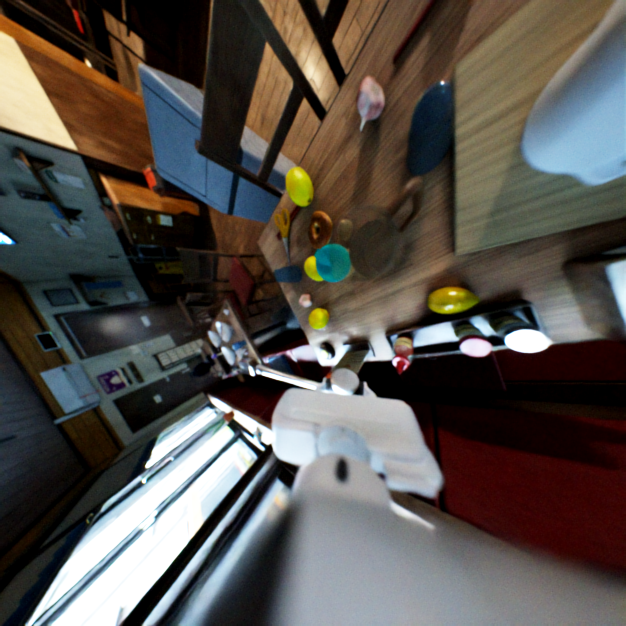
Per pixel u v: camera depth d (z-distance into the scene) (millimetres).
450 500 354
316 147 361
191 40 1278
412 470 135
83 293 2660
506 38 179
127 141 1859
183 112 517
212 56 353
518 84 184
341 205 374
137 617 456
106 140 1712
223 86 398
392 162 289
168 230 2279
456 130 223
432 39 217
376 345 456
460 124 219
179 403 3144
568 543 253
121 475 1477
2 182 1469
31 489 1551
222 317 1279
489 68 192
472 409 516
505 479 345
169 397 3071
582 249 205
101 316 2828
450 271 295
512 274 249
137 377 2852
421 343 370
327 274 341
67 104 1574
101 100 1804
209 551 545
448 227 275
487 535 239
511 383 500
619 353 359
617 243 190
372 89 244
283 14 843
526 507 301
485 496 336
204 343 2265
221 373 2148
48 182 1598
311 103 485
